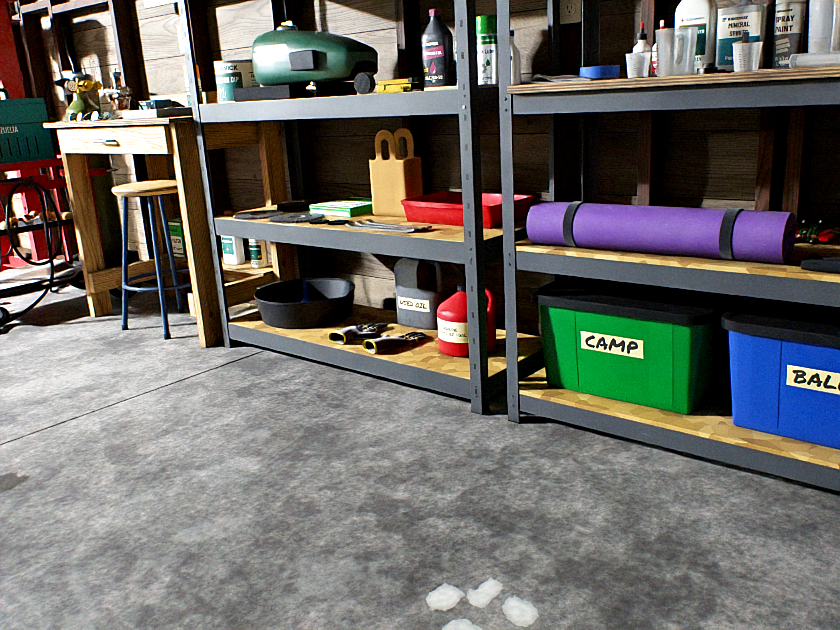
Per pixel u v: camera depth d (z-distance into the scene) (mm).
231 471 1982
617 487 1791
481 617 1380
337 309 2833
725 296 1945
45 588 1541
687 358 1856
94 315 3528
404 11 2632
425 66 2432
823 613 1338
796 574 1445
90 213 3445
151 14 3687
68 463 2082
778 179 2056
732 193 2167
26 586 1551
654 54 2049
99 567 1600
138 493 1898
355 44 2477
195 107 2736
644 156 2211
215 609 1446
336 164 3142
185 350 2980
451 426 2168
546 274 2629
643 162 2217
